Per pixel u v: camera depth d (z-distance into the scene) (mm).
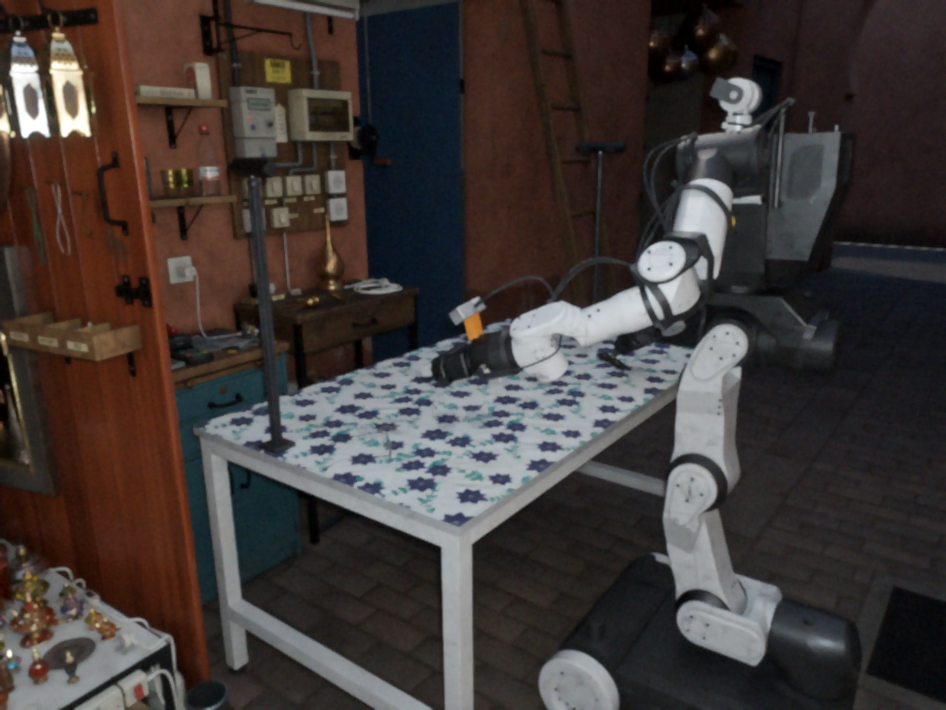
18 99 1402
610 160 4733
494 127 3677
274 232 2669
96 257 1571
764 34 6781
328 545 2634
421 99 3870
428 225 4037
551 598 2312
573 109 3767
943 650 2075
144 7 2185
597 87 4444
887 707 1867
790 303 1493
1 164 1604
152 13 2206
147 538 1745
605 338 1262
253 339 2324
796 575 2425
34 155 1578
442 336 4158
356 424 1811
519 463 1583
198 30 2331
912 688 1928
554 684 1808
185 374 2072
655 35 4943
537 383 2108
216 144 2444
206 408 2160
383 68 3990
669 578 2078
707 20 5533
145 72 2217
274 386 1636
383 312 2723
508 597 2320
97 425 1721
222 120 2444
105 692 1454
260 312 1584
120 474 1729
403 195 4106
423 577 2434
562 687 1795
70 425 1770
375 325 2700
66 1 1419
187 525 1678
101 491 1781
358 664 2029
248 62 2473
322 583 2403
